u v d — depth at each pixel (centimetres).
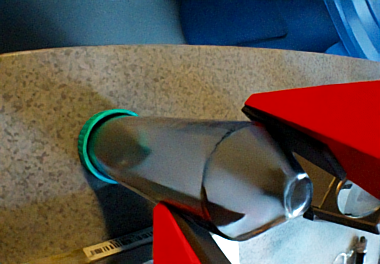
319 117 5.7
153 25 115.3
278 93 7.4
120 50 15.6
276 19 80.8
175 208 7.8
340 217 15.9
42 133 13.9
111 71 15.5
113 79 15.6
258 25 87.6
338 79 26.1
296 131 6.4
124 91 15.9
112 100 15.7
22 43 90.9
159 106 17.1
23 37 90.8
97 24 104.0
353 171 5.6
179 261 6.2
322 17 67.0
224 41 104.4
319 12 66.7
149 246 14.9
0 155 12.9
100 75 15.2
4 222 13.1
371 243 33.9
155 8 115.0
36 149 13.8
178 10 120.3
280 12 76.5
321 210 17.1
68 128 14.6
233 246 16.1
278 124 7.0
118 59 15.6
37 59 13.5
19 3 88.3
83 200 15.2
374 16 65.6
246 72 20.1
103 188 15.7
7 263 13.1
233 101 19.7
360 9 62.4
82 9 100.5
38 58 13.5
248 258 21.6
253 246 21.7
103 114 14.1
